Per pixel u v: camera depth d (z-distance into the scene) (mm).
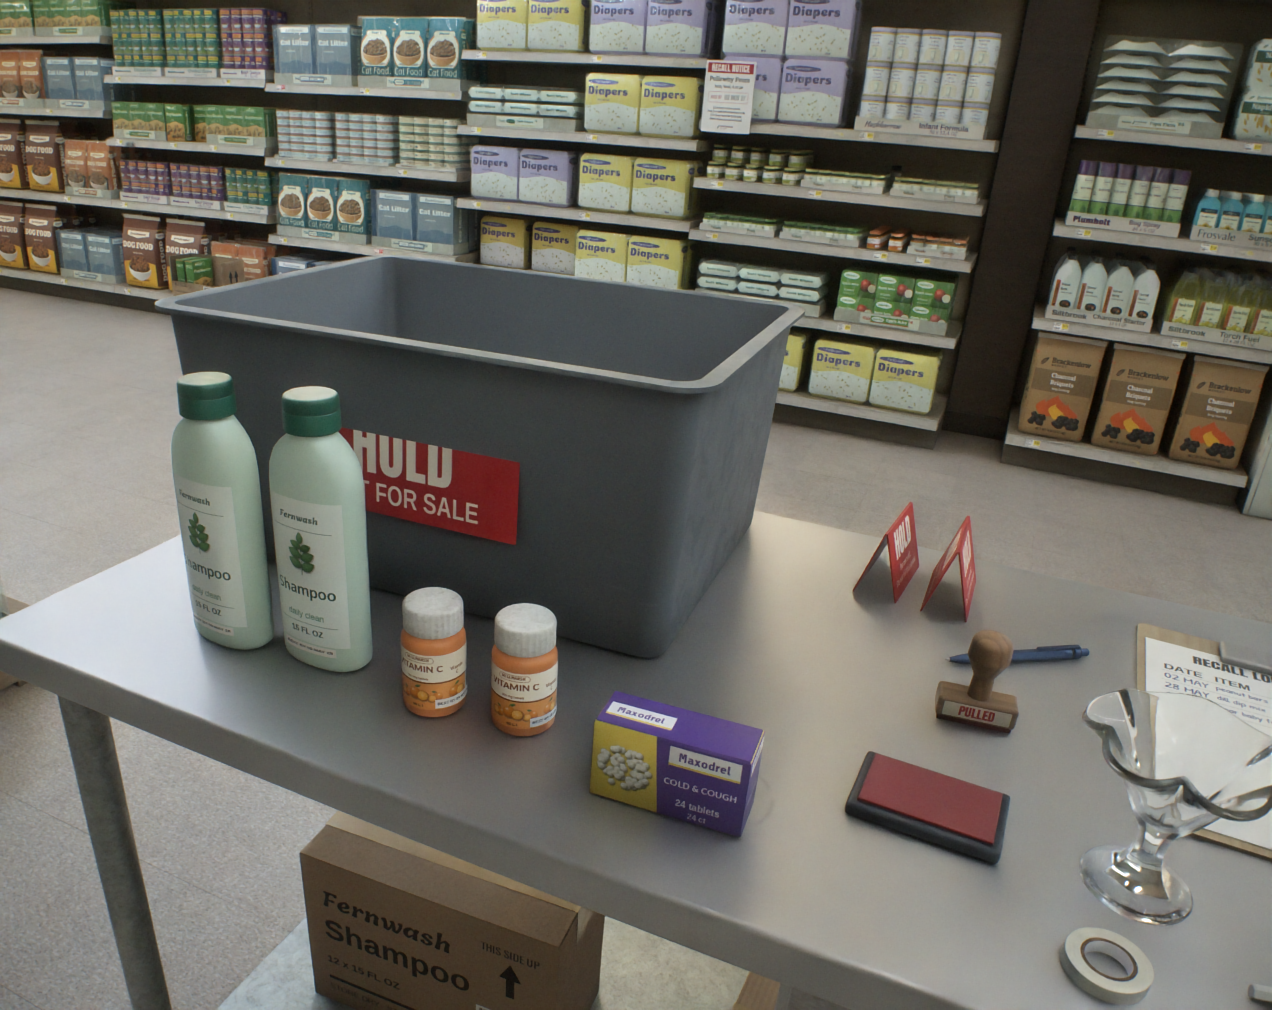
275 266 5202
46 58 5455
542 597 799
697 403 684
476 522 785
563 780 643
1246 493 3599
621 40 4116
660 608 763
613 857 580
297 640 745
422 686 687
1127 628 885
